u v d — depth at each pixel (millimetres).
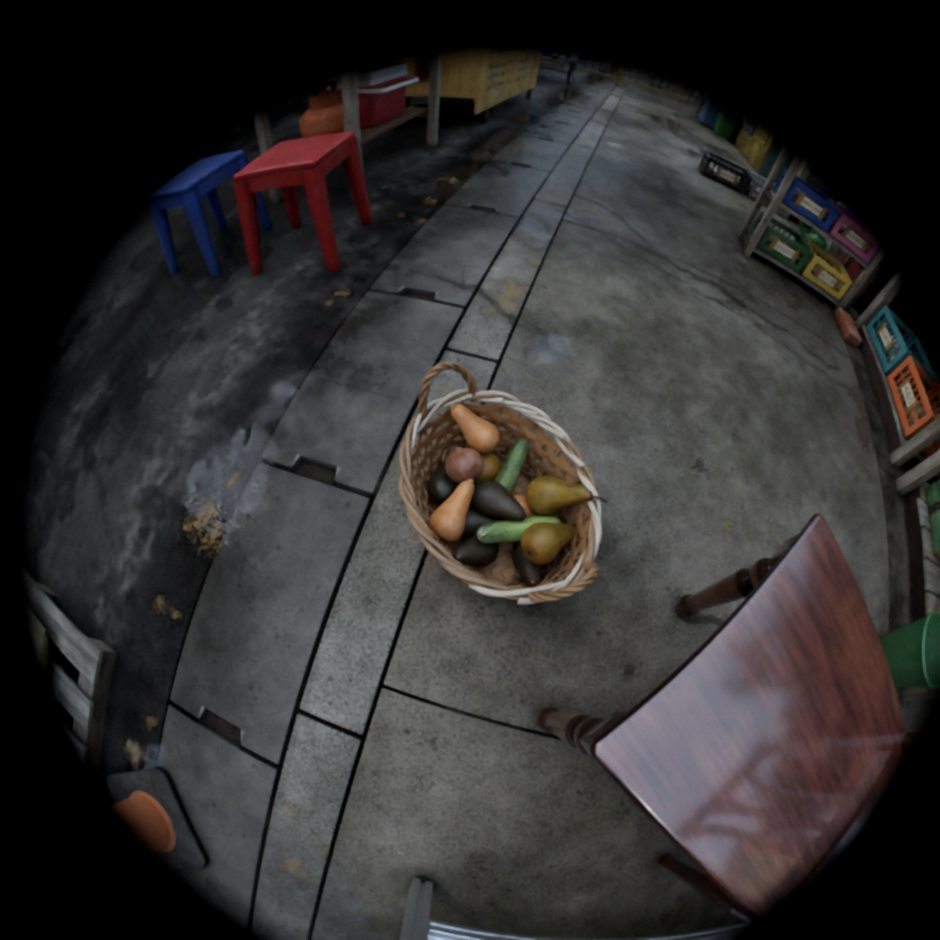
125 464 868
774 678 394
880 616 919
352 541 870
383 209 1314
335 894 591
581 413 1026
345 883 607
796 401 1159
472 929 460
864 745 363
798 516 998
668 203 1580
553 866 665
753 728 372
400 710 762
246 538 844
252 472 908
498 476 873
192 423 928
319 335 1051
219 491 873
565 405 1030
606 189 1542
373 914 583
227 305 1086
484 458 871
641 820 710
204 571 806
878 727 372
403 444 789
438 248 1224
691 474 1000
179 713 687
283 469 930
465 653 813
